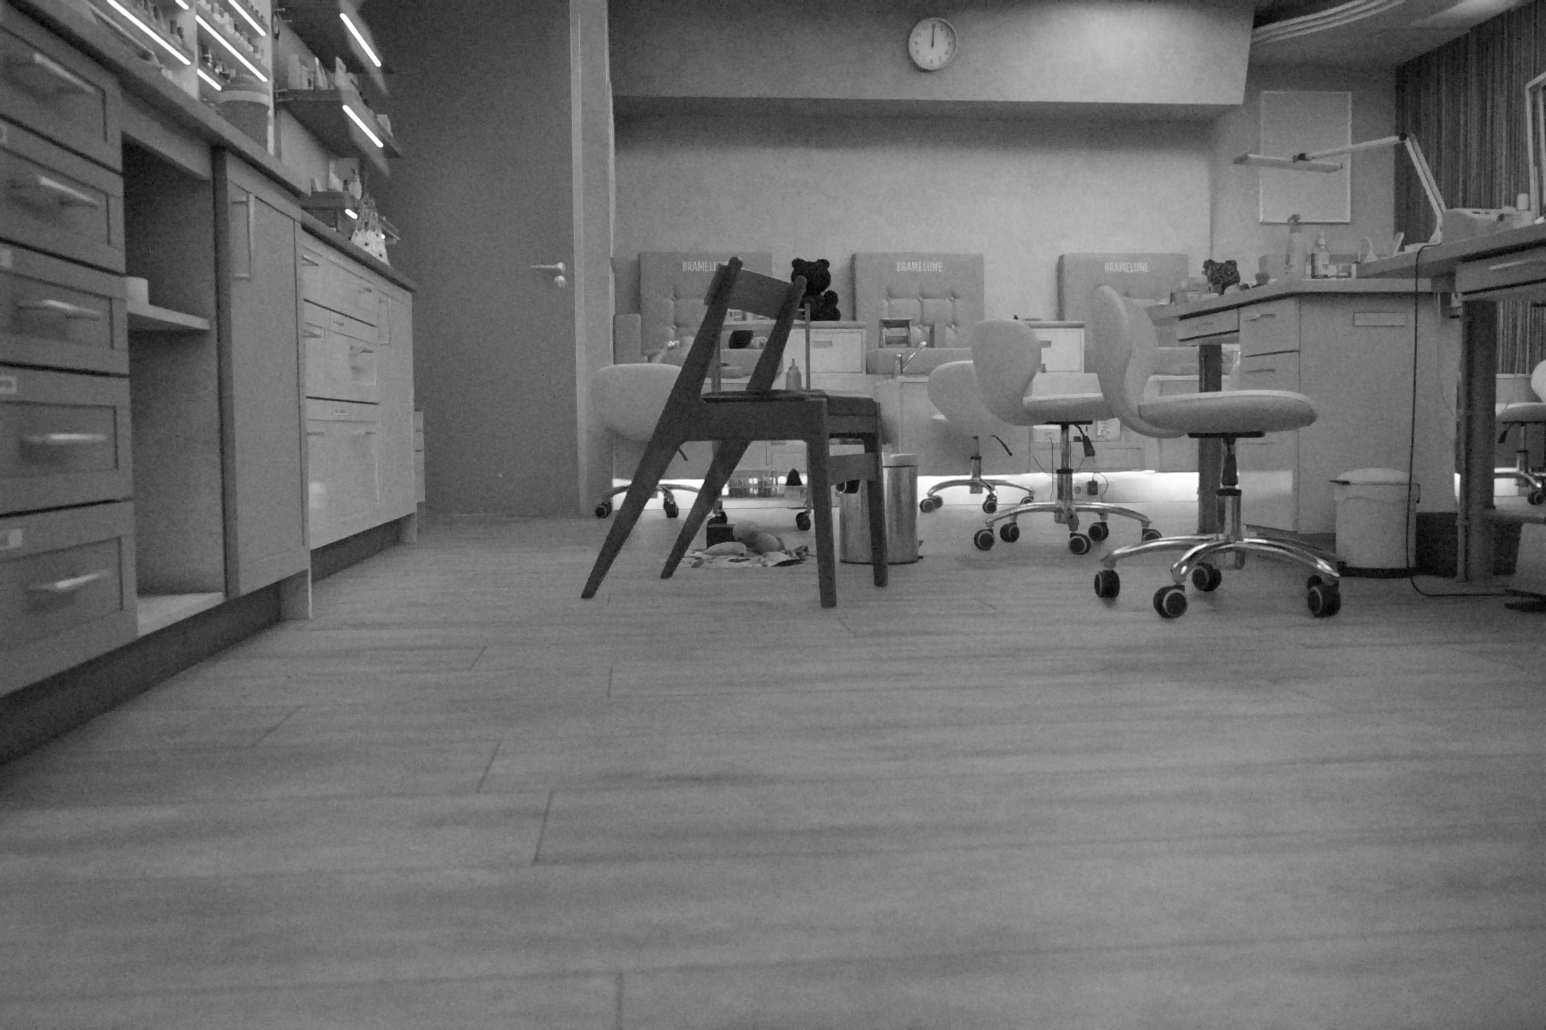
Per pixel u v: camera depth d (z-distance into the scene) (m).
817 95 7.073
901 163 7.559
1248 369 3.741
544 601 3.040
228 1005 0.910
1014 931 1.030
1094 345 2.879
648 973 0.958
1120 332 2.732
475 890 1.134
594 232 6.125
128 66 1.779
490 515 6.127
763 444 6.246
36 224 1.541
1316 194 7.865
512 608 2.926
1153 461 6.478
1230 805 1.363
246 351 2.368
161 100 1.944
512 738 1.693
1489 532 3.148
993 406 4.188
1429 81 7.549
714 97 7.035
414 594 3.194
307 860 1.217
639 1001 0.911
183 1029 0.873
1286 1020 0.871
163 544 2.270
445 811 1.370
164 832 1.306
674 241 7.462
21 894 1.133
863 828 1.299
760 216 7.500
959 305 7.507
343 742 1.679
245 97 2.452
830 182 7.527
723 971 0.960
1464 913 1.056
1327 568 2.665
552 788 1.455
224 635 2.408
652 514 6.083
